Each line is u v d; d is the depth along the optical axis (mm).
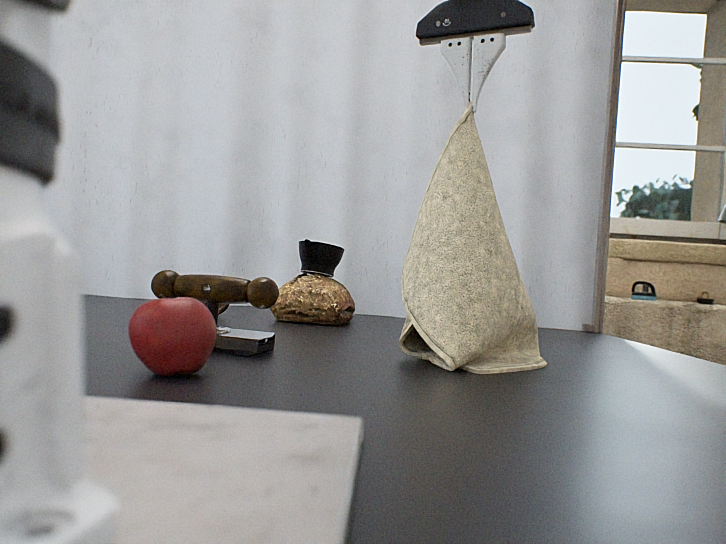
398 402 409
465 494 241
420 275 616
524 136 1278
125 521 170
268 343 623
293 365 537
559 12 1289
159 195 1333
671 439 360
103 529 153
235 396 393
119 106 1332
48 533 151
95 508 157
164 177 1335
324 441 263
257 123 1326
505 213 1288
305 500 194
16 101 154
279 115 1317
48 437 165
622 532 215
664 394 522
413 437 321
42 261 158
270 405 373
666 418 421
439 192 623
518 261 1271
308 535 169
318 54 1316
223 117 1309
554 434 351
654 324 1322
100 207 1343
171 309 436
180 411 299
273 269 1313
